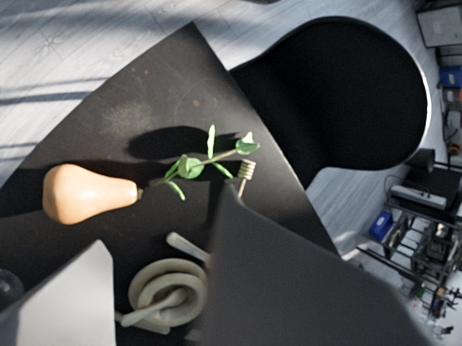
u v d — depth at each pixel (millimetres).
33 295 53
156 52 262
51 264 243
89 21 728
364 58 433
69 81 752
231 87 320
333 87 545
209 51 293
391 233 1806
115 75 245
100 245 94
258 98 644
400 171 2169
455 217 1509
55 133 224
